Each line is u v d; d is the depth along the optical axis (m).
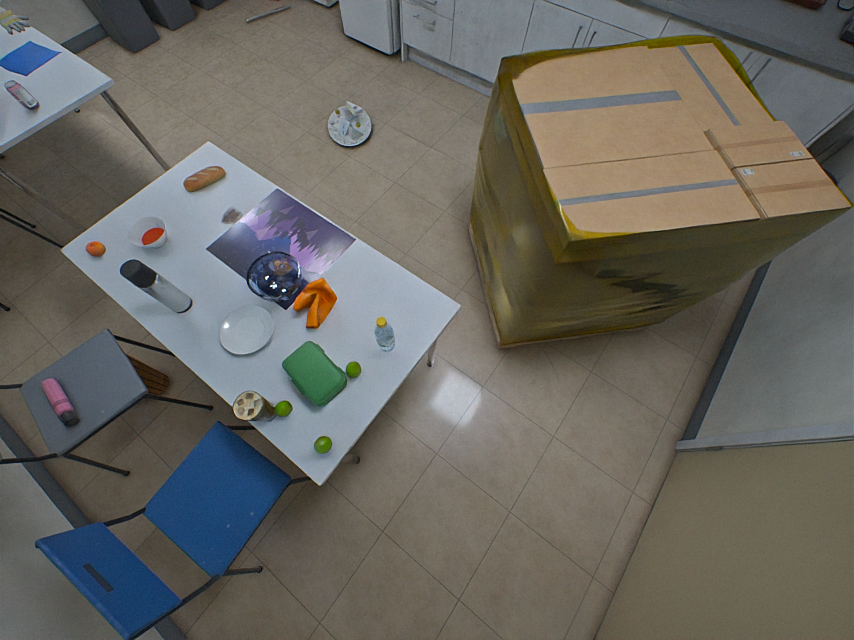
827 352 1.337
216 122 2.771
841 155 2.145
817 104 1.748
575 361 1.977
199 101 2.871
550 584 1.572
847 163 2.030
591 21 2.048
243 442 1.383
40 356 2.018
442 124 2.739
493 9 2.315
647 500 1.700
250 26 3.278
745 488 1.289
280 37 3.206
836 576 0.890
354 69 3.015
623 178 1.143
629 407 1.874
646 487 1.722
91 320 2.105
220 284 1.354
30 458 1.297
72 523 1.603
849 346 1.268
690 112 1.281
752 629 0.984
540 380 1.936
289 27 3.266
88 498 1.726
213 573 1.213
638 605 1.393
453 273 2.210
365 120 2.707
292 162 2.595
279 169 2.569
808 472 1.118
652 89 1.309
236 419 1.869
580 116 1.256
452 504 1.701
